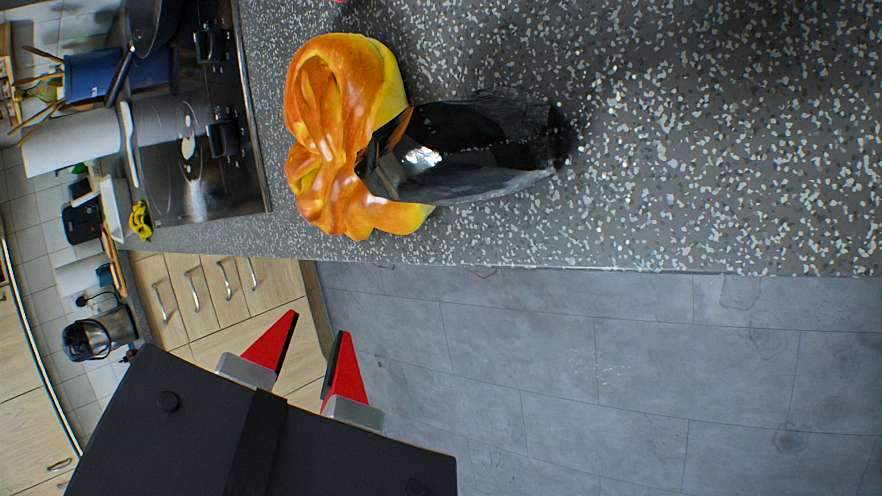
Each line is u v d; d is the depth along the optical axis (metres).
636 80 0.199
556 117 0.235
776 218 0.170
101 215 1.628
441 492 0.126
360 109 0.273
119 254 1.459
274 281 1.995
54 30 0.764
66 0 0.668
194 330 1.717
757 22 0.150
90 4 0.743
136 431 0.094
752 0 0.148
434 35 0.270
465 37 0.256
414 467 0.130
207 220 0.601
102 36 0.941
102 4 0.773
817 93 0.141
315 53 0.287
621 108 0.209
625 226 0.226
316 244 0.425
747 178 0.176
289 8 0.361
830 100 0.138
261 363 0.147
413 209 0.288
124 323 1.556
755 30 0.152
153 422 0.099
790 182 0.162
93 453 0.082
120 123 0.954
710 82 0.175
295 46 0.368
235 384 0.122
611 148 0.219
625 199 0.222
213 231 0.610
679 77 0.184
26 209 1.563
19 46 0.729
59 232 1.701
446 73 0.273
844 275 0.151
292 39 0.369
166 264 1.636
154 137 0.714
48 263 1.658
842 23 0.121
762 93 0.160
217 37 0.437
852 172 0.139
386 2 0.288
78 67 0.746
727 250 0.191
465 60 0.261
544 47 0.226
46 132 0.825
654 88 0.195
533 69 0.235
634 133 0.209
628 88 0.203
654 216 0.213
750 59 0.158
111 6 0.805
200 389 0.115
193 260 1.720
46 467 1.333
